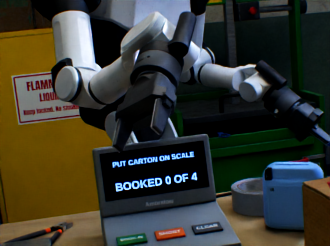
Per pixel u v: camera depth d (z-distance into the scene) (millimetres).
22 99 2265
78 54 1281
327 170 2738
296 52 2599
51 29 2237
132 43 1088
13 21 2259
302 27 2879
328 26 2902
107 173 1041
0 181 2308
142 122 996
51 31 2239
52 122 2303
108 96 1201
